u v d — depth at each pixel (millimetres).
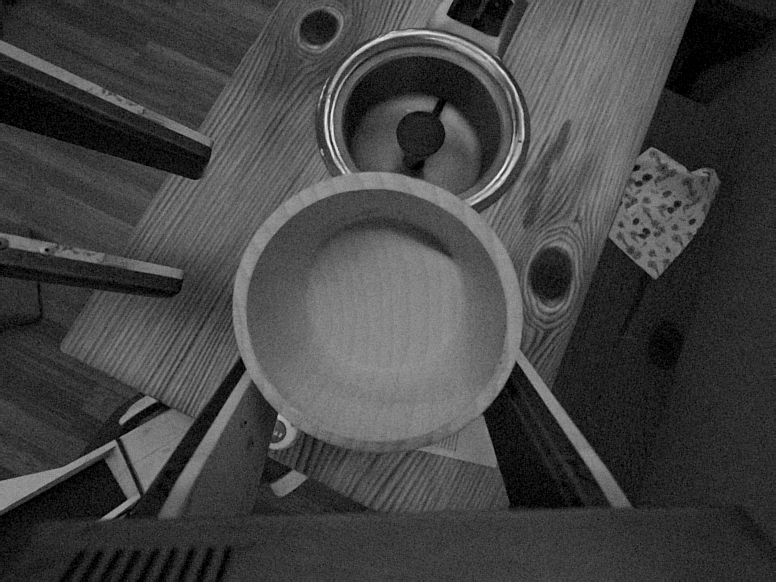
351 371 108
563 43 595
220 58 1375
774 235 755
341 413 91
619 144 566
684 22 611
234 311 79
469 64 587
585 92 580
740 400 671
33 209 1246
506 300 72
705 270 829
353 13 591
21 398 1137
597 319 800
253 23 1407
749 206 847
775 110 904
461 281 102
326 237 103
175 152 102
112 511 471
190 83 1352
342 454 472
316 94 563
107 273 88
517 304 72
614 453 751
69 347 483
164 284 96
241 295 78
